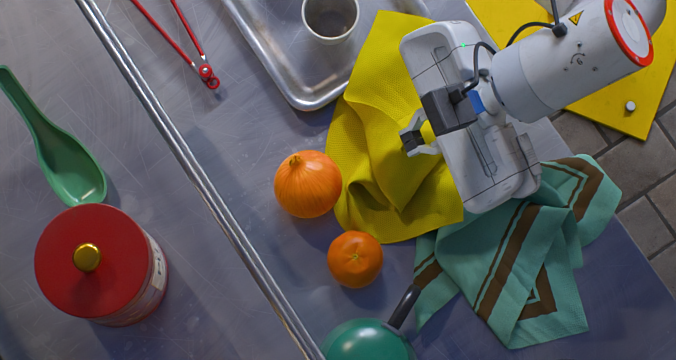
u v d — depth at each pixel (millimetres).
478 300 1419
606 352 1414
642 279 1429
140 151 1026
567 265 1428
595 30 1152
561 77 1181
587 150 2358
